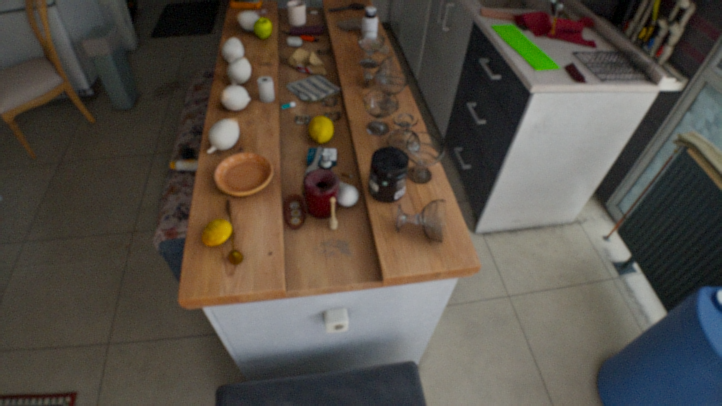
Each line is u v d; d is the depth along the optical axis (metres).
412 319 1.201
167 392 1.472
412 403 1.100
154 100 2.690
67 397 1.408
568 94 1.455
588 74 1.495
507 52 1.556
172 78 2.880
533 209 2.004
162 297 1.735
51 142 2.361
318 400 1.092
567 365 1.636
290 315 1.047
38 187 2.109
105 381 1.473
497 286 1.880
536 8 1.931
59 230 1.928
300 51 1.532
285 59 1.593
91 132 2.440
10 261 1.783
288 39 1.657
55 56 2.084
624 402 1.400
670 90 1.729
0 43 2.219
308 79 1.479
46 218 1.971
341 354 1.330
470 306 1.804
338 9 1.843
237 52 1.446
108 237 1.923
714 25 1.454
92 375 1.482
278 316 1.041
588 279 1.930
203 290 0.867
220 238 0.920
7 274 1.736
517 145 1.624
